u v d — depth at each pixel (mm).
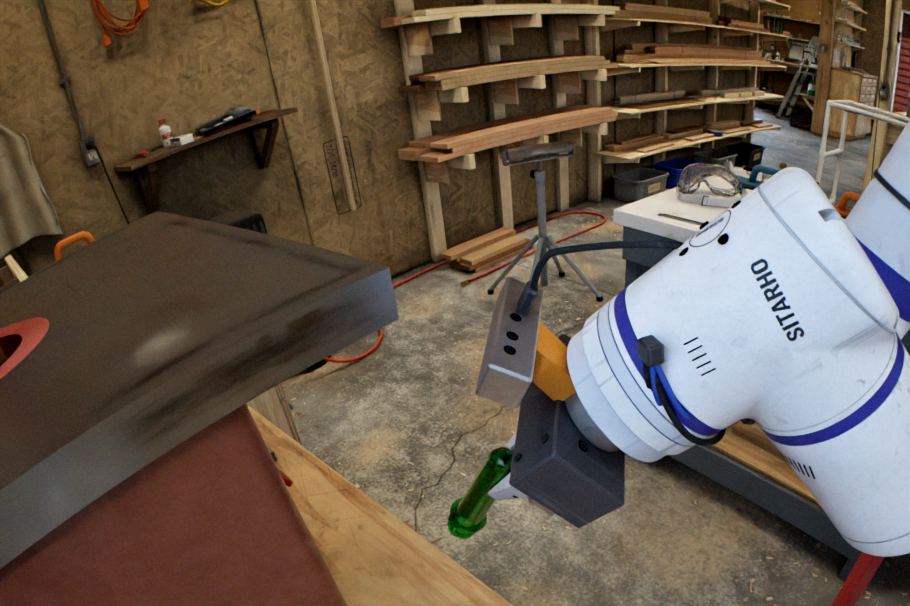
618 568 1540
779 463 1451
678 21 2699
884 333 226
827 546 1499
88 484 224
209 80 1758
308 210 2405
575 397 346
